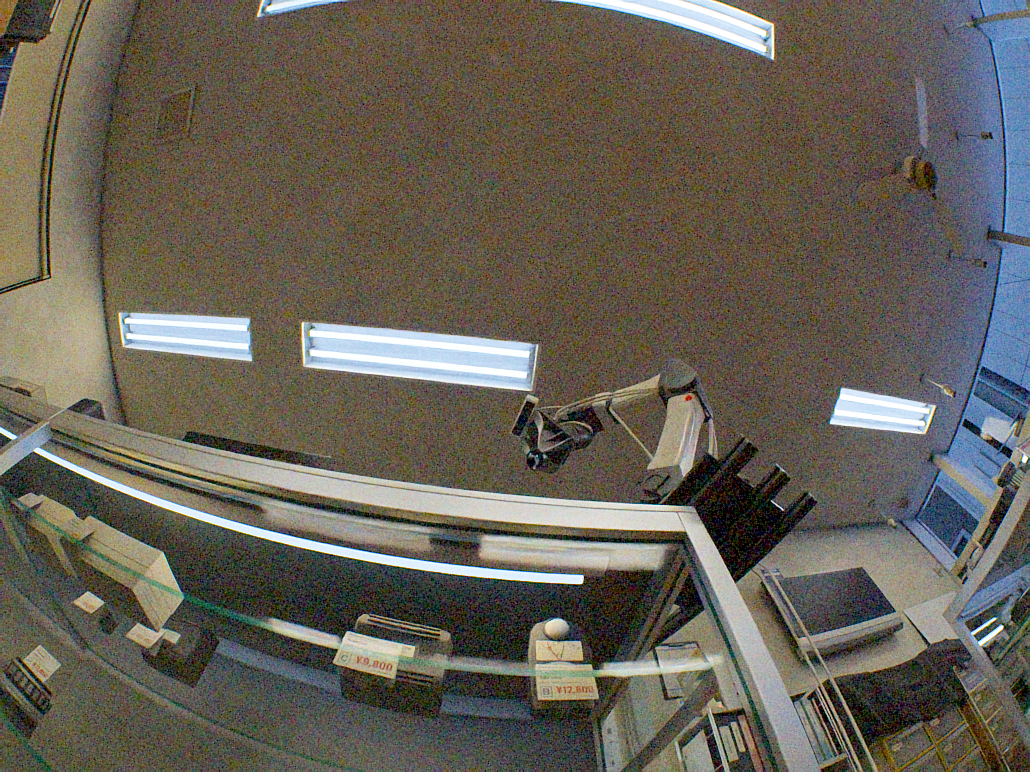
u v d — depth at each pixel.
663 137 1.688
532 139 1.709
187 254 1.850
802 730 0.171
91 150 1.395
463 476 2.349
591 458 2.306
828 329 2.017
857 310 1.968
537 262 1.923
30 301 1.229
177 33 1.298
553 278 1.951
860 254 1.844
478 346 2.113
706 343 2.062
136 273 1.866
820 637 1.537
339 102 1.609
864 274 1.886
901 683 0.950
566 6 1.439
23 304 1.174
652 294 1.973
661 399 0.780
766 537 0.460
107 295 1.902
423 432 2.248
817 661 1.486
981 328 1.957
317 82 1.558
